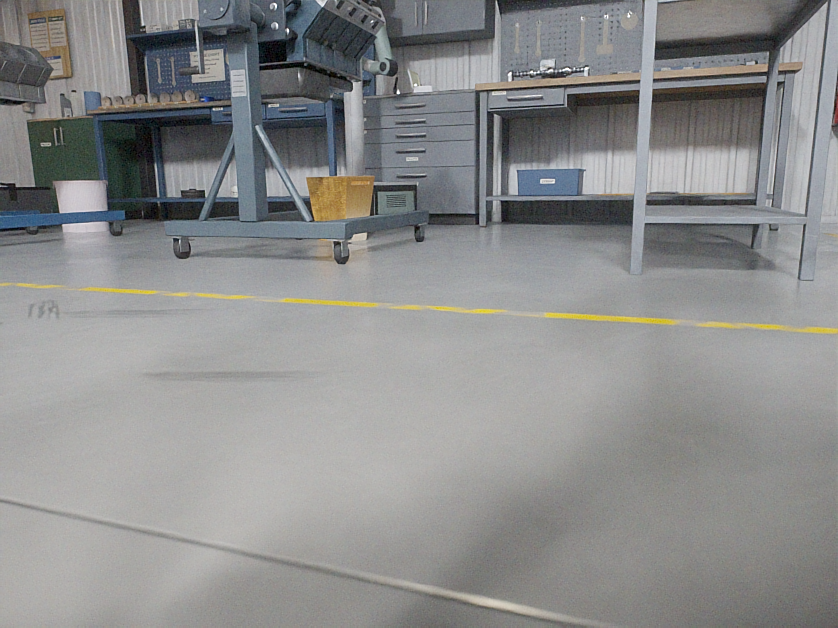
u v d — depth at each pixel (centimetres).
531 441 70.2
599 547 49.6
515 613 42.8
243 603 43.5
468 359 103.2
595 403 81.9
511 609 42.9
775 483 59.7
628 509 55.3
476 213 433.2
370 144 443.8
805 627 40.5
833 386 87.4
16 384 93.1
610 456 66.1
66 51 584.1
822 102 169.5
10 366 102.7
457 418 77.3
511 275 196.4
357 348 111.1
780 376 92.1
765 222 179.8
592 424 74.8
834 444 68.3
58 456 67.9
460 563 47.8
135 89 556.3
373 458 66.3
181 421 77.5
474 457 66.3
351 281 188.5
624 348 108.7
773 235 324.7
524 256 246.7
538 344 112.2
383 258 246.2
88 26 573.6
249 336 121.0
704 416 76.9
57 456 67.9
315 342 115.7
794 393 84.8
